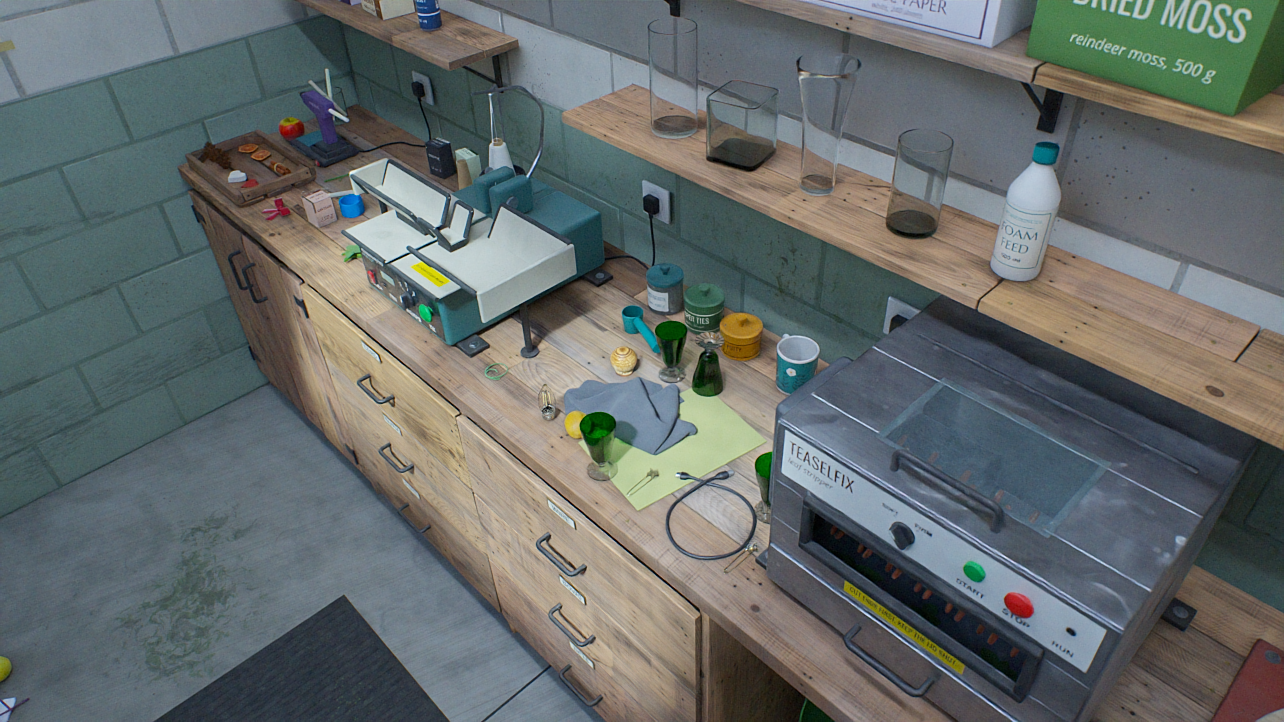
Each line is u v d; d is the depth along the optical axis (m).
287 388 2.956
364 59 2.837
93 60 2.409
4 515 2.773
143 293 2.776
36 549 2.668
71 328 2.671
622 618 1.717
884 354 1.318
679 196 2.004
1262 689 1.259
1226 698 1.251
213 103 2.677
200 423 3.082
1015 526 1.062
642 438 1.677
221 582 2.555
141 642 2.408
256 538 2.677
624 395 1.760
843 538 1.474
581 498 1.594
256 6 2.643
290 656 2.355
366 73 2.873
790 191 1.516
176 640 2.409
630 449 1.678
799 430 1.199
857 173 1.559
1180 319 1.211
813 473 1.217
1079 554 1.027
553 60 2.111
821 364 1.861
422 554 2.613
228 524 2.723
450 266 1.886
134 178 2.611
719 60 1.722
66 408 2.764
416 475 2.304
